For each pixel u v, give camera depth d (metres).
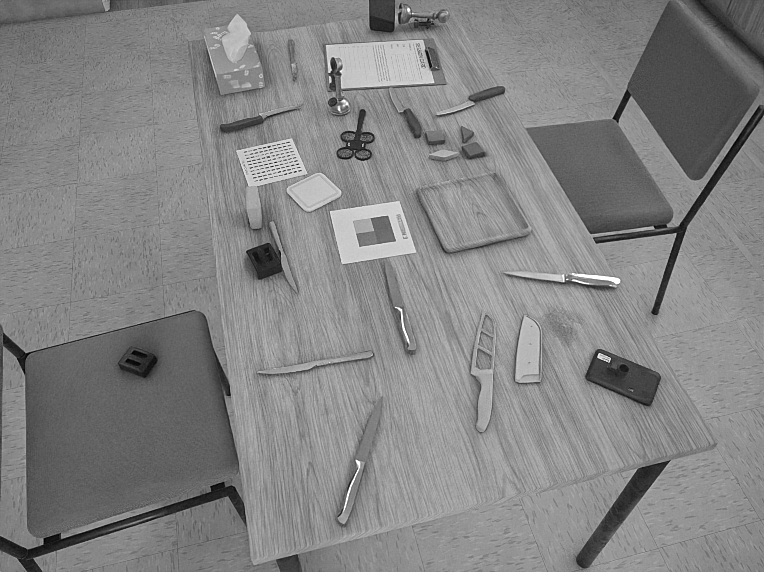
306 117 1.724
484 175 1.560
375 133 1.684
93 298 2.287
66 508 1.361
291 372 1.240
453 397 1.209
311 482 1.106
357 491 1.084
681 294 2.311
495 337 1.284
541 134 2.130
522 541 1.778
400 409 1.193
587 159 2.054
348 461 1.130
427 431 1.166
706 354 2.155
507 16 3.471
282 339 1.287
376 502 1.086
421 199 1.509
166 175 2.684
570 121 2.917
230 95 1.782
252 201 1.429
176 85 3.072
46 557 1.746
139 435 1.464
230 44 1.832
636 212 1.910
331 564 1.738
